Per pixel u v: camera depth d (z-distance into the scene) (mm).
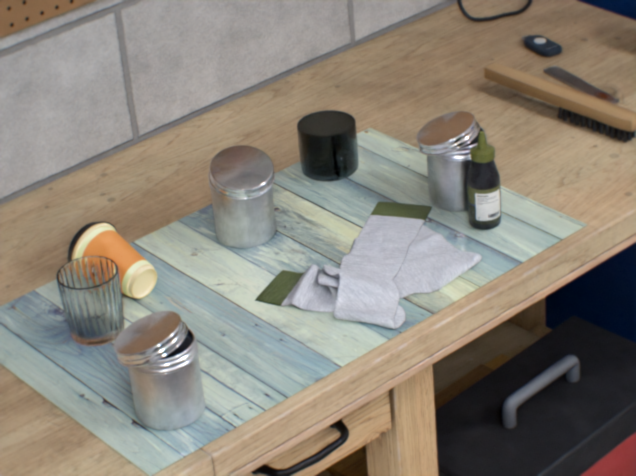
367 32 2880
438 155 2319
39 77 2464
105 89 2553
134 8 2535
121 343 1968
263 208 2306
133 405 2036
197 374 1980
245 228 2308
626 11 2943
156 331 1959
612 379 2794
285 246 2323
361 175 2476
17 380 2101
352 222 2363
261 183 2272
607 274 3260
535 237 2292
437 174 2346
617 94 2638
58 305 2239
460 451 2666
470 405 2766
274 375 2067
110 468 1936
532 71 2730
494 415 2738
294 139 2591
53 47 2462
